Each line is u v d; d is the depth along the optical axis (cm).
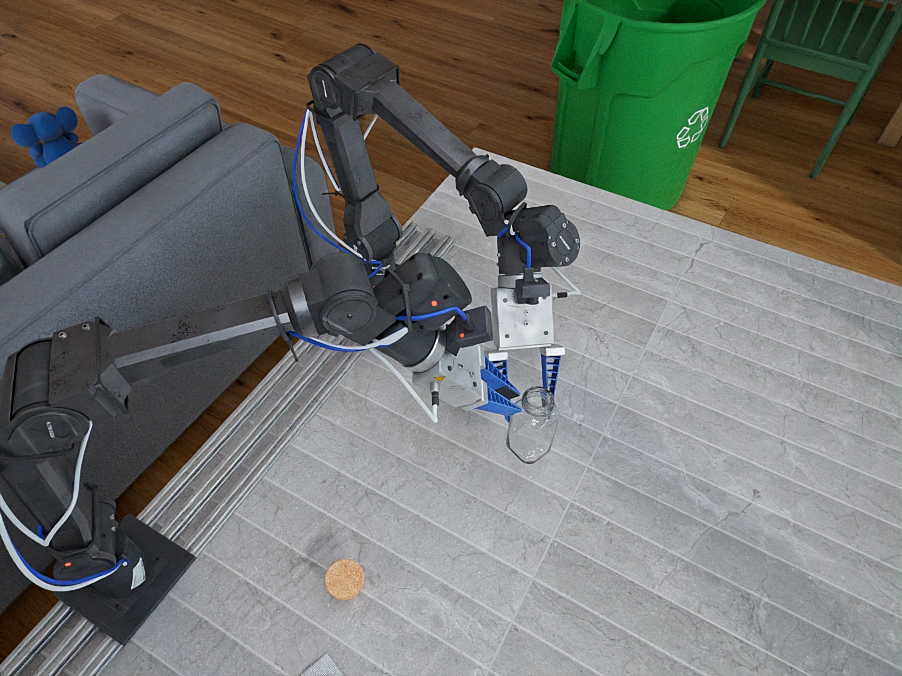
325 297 59.7
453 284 64.7
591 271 128.2
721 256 130.4
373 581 91.5
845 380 111.8
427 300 63.9
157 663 85.5
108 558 77.7
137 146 149.3
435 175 273.3
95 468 155.7
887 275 235.5
